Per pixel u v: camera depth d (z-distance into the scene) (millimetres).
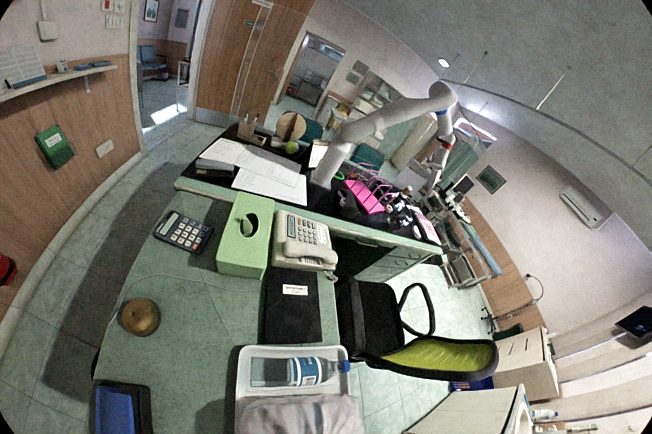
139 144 941
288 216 519
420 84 3429
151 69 1765
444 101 443
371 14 1829
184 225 359
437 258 2499
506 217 2467
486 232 2844
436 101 449
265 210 452
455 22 968
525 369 589
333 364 324
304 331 347
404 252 971
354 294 606
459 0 631
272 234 509
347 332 670
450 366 356
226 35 1092
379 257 1014
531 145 1974
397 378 921
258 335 306
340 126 602
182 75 2580
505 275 2217
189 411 132
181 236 340
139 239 729
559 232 1399
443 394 892
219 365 223
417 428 565
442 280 2147
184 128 1614
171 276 281
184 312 254
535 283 1623
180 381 163
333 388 280
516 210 2275
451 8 799
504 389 529
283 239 453
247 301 346
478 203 3160
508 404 369
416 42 2020
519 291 1857
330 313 424
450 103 446
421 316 1483
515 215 2283
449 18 967
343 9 2073
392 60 2997
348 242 1396
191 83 1421
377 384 846
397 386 871
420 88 3519
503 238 2453
